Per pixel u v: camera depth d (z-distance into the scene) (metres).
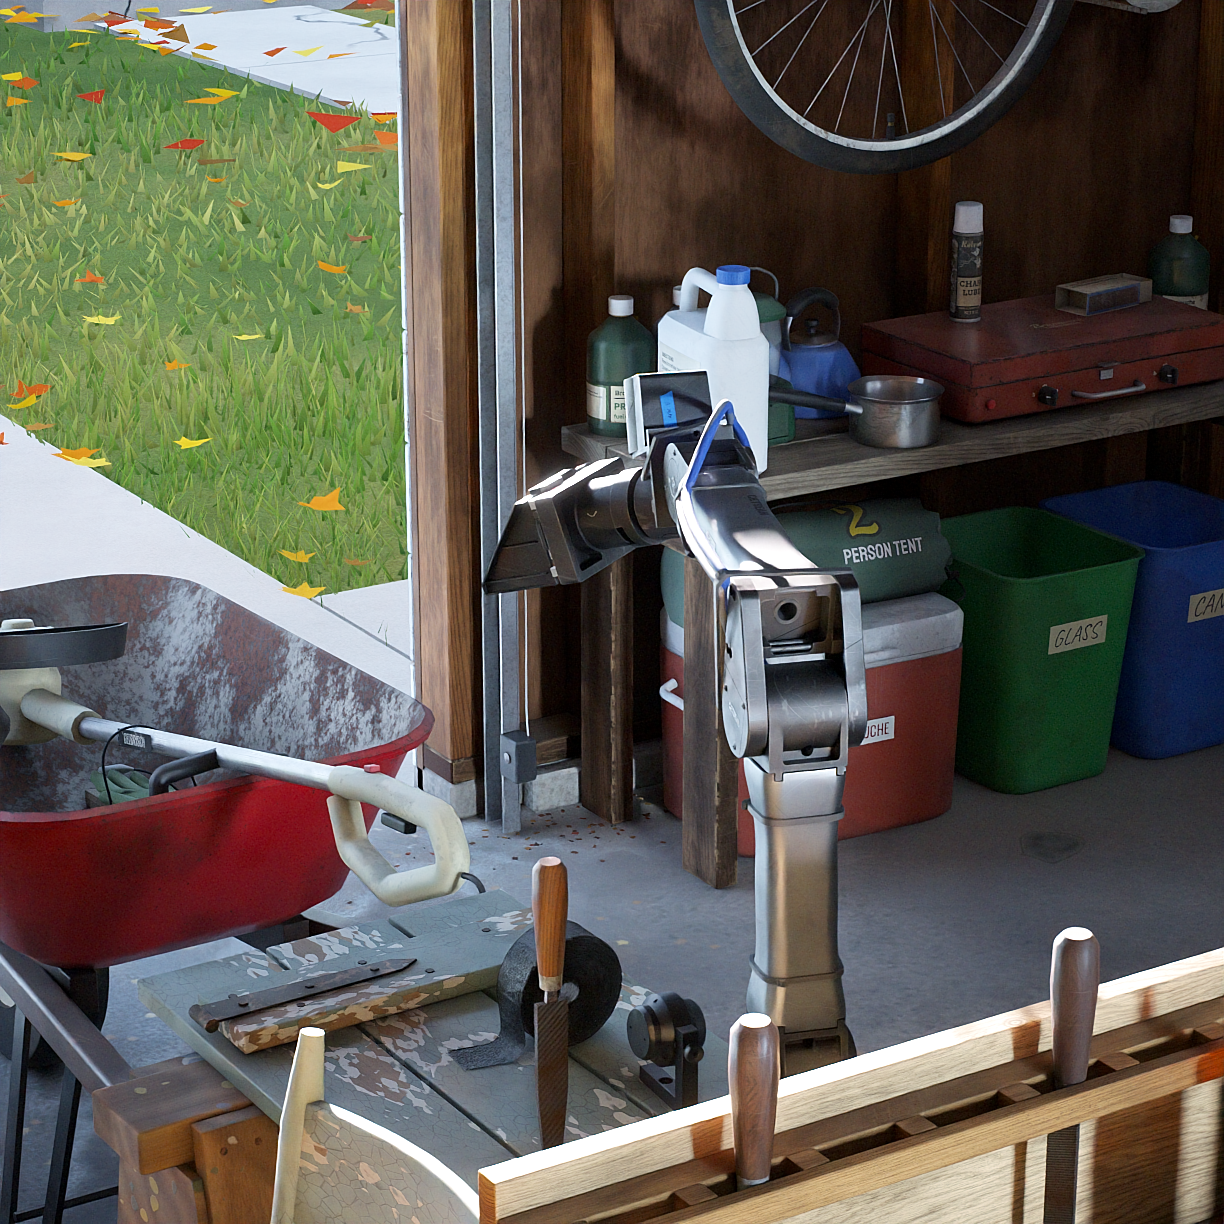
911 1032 4.070
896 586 4.643
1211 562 4.869
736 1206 1.637
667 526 2.394
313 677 3.709
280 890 3.451
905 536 4.632
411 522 4.679
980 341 4.636
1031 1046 1.795
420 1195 2.002
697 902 4.456
